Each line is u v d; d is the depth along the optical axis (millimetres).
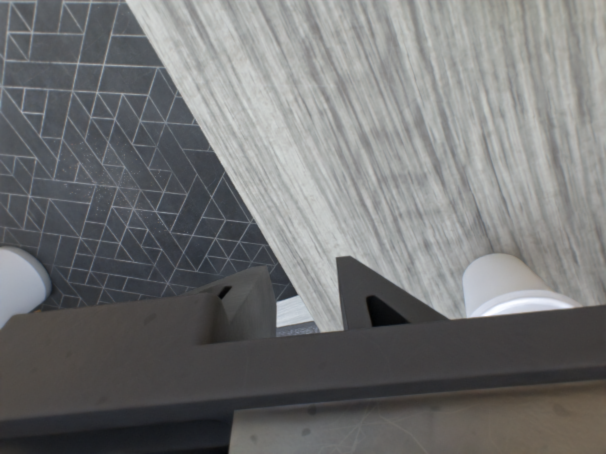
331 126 301
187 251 1549
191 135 1302
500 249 315
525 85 258
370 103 286
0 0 1241
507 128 272
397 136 292
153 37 302
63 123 1403
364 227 335
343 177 318
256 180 339
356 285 83
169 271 1625
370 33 265
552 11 237
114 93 1298
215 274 1572
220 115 318
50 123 1416
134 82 1262
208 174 1358
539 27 242
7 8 1248
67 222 1632
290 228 354
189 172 1373
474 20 248
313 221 345
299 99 297
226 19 283
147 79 1246
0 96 1413
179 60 305
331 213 336
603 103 252
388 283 82
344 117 295
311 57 281
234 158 334
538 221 297
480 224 309
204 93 313
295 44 279
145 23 298
